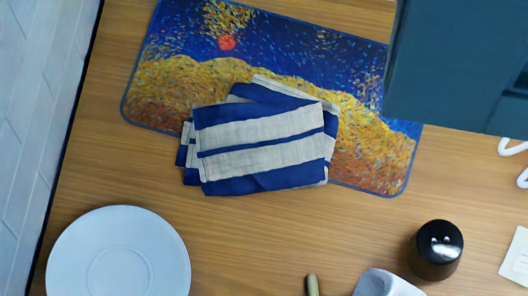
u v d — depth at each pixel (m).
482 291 1.212
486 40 0.565
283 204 1.242
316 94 1.281
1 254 1.097
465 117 0.662
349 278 1.217
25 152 1.117
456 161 1.258
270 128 1.251
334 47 1.300
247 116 1.254
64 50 1.195
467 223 1.236
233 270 1.219
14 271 1.153
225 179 1.242
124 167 1.256
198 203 1.243
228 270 1.219
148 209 1.240
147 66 1.292
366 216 1.238
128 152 1.261
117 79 1.289
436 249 1.143
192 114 1.272
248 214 1.239
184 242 1.229
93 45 1.302
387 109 0.673
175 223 1.235
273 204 1.242
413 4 0.544
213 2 1.317
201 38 1.303
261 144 1.243
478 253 1.225
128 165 1.256
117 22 1.311
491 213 1.239
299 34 1.305
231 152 1.241
